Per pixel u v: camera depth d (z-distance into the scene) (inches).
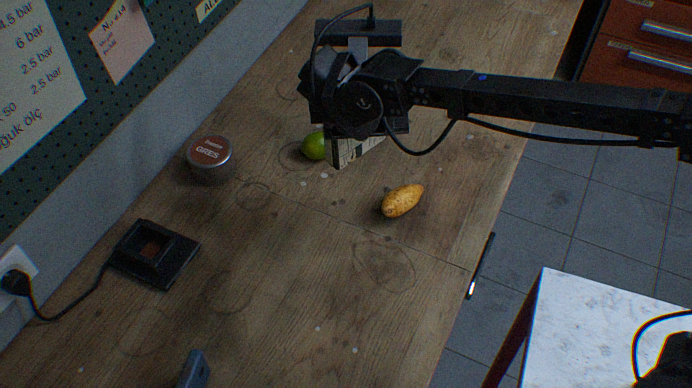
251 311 40.21
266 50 56.91
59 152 35.94
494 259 82.75
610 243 84.23
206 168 45.02
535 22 59.24
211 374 37.57
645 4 85.91
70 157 36.94
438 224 44.45
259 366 37.86
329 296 40.86
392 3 61.35
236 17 50.50
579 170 92.43
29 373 37.70
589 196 89.34
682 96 21.05
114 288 41.35
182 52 43.69
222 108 52.13
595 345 37.02
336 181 47.03
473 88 25.32
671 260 82.45
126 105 40.05
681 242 84.24
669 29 85.84
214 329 39.43
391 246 43.29
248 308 40.35
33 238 37.79
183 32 42.96
